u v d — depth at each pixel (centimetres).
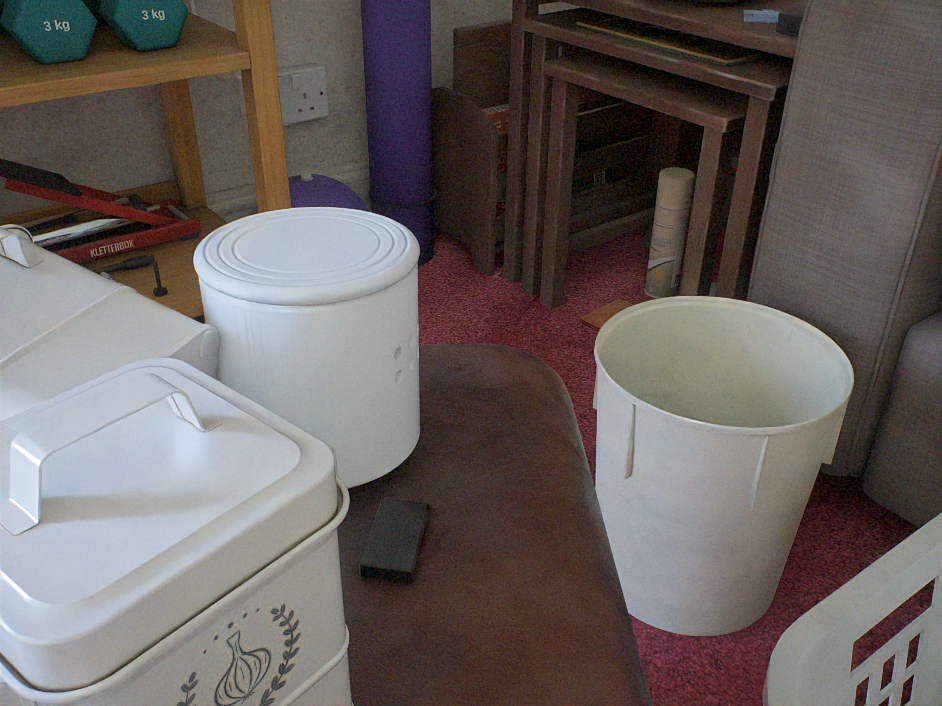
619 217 163.4
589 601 42.3
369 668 37.9
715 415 104.4
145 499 26.8
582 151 175.2
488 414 53.7
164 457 28.5
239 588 26.3
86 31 103.4
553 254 148.4
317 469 28.4
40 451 25.5
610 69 131.0
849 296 92.8
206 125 148.4
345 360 42.4
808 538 107.7
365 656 38.4
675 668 91.7
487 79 159.5
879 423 98.3
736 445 80.0
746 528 86.1
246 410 30.9
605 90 126.3
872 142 85.8
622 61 134.7
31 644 22.8
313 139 161.3
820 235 93.3
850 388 83.9
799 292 97.4
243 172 155.8
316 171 163.0
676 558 89.4
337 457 44.8
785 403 98.0
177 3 108.1
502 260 169.6
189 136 140.4
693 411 104.8
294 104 152.5
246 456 28.5
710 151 116.8
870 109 85.0
